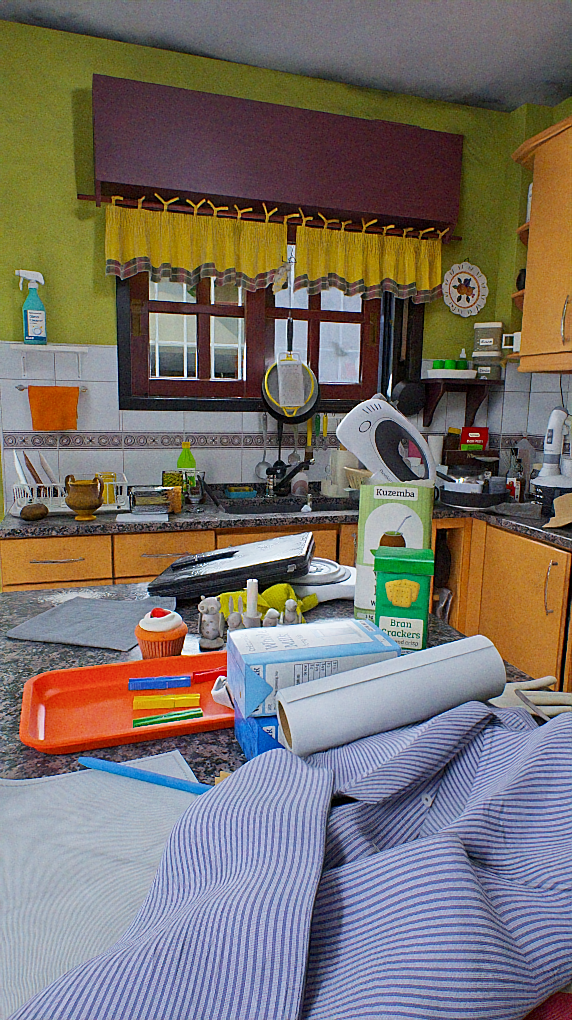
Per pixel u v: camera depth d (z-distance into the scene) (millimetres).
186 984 348
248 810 440
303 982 348
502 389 3004
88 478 2597
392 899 383
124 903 481
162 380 2676
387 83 2653
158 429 2650
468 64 2490
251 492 2695
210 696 816
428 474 1182
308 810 436
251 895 379
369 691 601
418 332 2924
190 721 710
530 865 429
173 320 5148
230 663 694
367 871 403
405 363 2928
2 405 2454
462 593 2595
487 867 429
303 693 596
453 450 2918
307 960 350
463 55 2426
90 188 2429
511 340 2965
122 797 607
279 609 1098
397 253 2708
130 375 2568
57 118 2357
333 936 386
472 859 429
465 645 645
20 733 679
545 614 2126
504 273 2974
